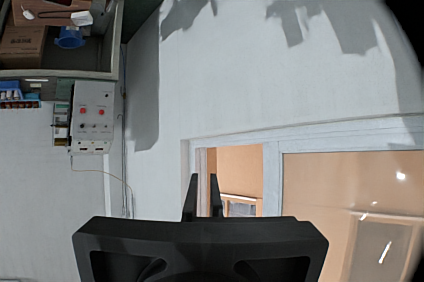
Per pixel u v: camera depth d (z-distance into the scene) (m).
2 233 1.819
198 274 0.078
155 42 1.630
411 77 0.326
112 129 1.392
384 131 0.468
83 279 0.088
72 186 2.206
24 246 1.930
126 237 0.082
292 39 0.671
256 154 2.984
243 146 3.189
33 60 1.264
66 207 2.171
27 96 1.384
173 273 0.082
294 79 0.692
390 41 0.357
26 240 1.946
